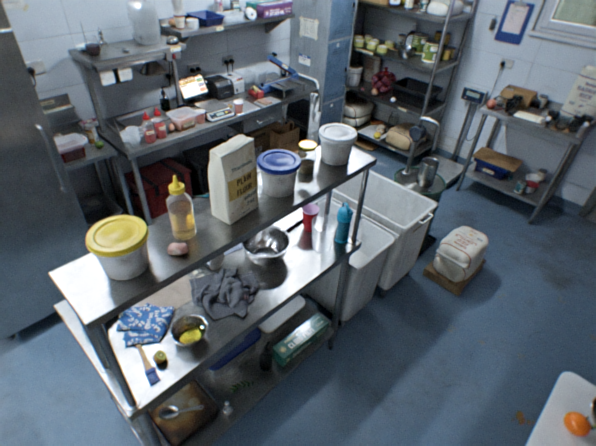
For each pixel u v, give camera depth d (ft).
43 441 6.458
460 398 7.332
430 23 12.729
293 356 6.990
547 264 10.282
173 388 4.298
